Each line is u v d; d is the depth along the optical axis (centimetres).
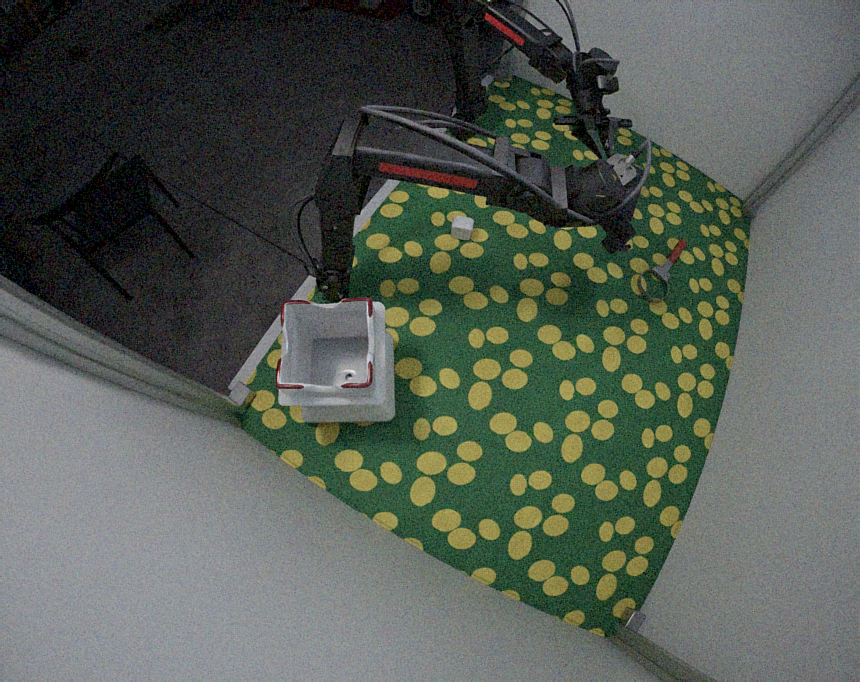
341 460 72.9
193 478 32.1
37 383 22.3
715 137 87.0
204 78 252.0
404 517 69.2
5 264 132.0
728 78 69.7
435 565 59.9
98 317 180.2
